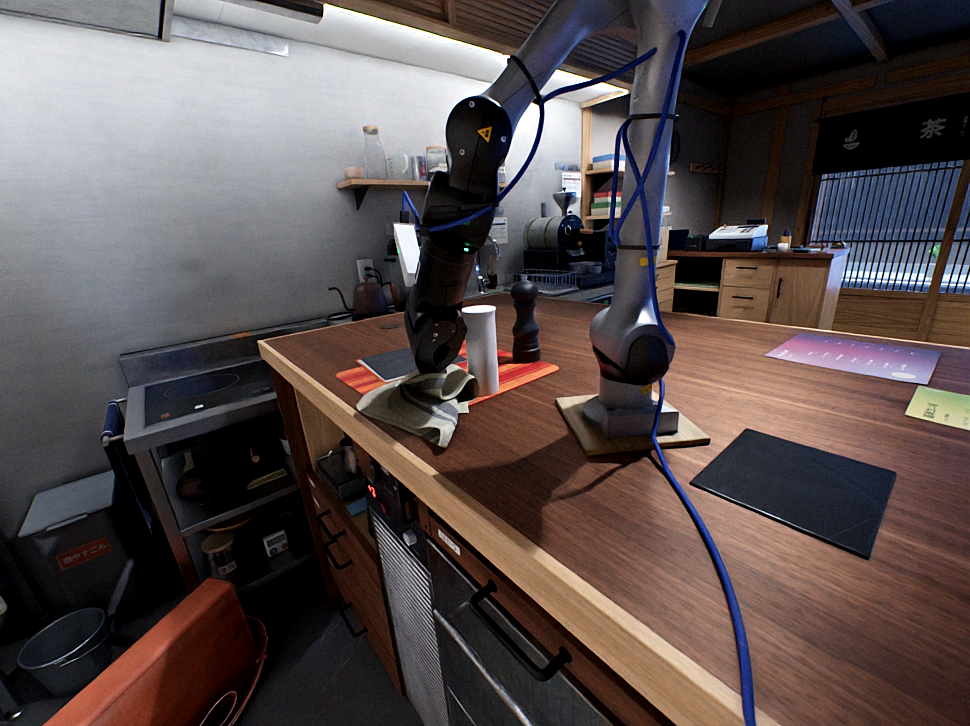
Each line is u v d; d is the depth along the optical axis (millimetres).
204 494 1230
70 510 1216
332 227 1771
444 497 420
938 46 2916
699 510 360
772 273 2851
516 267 2541
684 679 231
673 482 392
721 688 222
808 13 2361
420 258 464
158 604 1408
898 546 307
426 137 1971
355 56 1688
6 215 1163
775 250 2965
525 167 394
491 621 421
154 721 903
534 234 2343
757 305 2974
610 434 470
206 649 1023
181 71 1347
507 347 884
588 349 834
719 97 3810
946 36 2848
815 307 2709
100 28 1194
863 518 333
